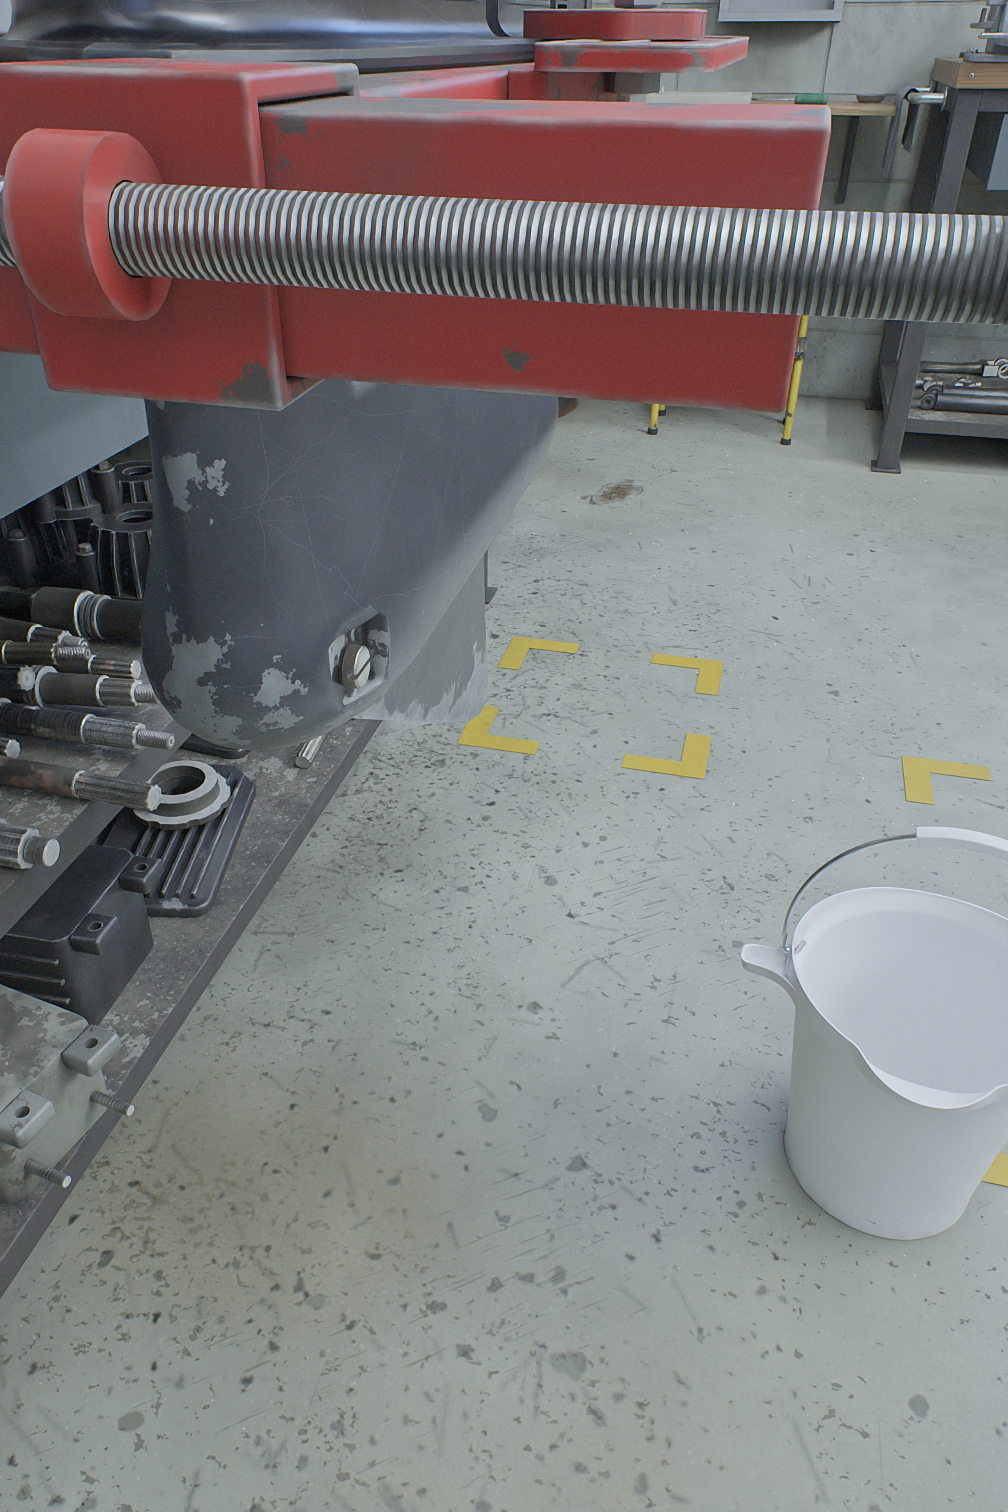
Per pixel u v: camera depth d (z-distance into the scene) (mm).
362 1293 988
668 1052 1226
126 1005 1144
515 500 648
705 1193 1077
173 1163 1101
